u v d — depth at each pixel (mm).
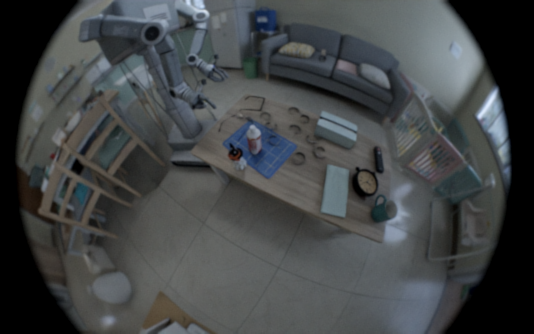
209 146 672
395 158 1085
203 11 436
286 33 1515
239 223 911
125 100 1760
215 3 1050
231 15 1198
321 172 580
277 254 802
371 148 635
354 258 735
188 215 939
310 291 660
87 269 504
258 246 833
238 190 1029
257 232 879
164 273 707
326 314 553
